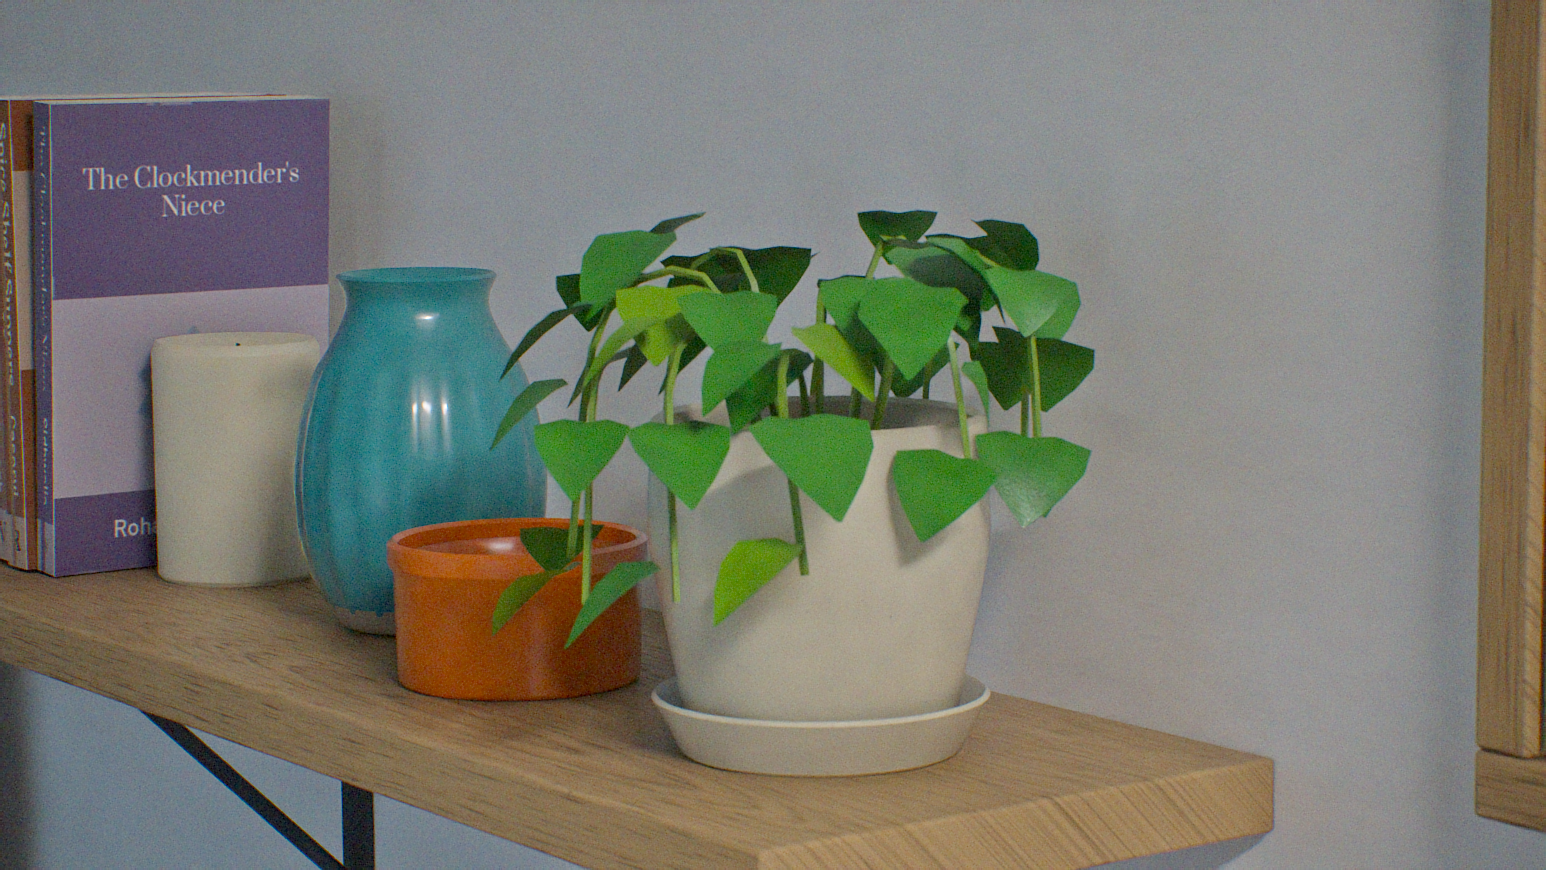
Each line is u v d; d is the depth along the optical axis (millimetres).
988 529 1087
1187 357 1107
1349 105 1040
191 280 1476
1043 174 1158
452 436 1290
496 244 1450
